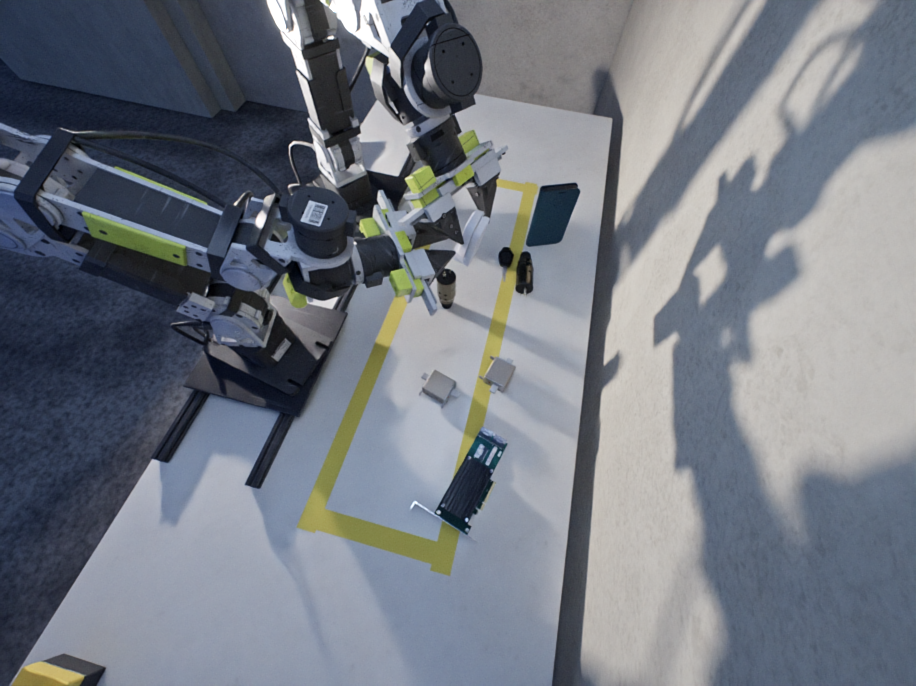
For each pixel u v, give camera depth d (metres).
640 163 0.813
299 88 2.139
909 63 0.244
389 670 0.502
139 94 2.186
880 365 0.216
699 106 0.567
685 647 0.320
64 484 1.276
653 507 0.423
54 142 0.349
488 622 0.530
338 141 0.689
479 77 0.365
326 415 0.659
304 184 1.987
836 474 0.226
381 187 0.892
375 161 0.974
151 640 0.509
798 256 0.298
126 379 1.455
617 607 0.451
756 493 0.283
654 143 0.747
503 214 0.901
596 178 0.972
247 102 2.300
